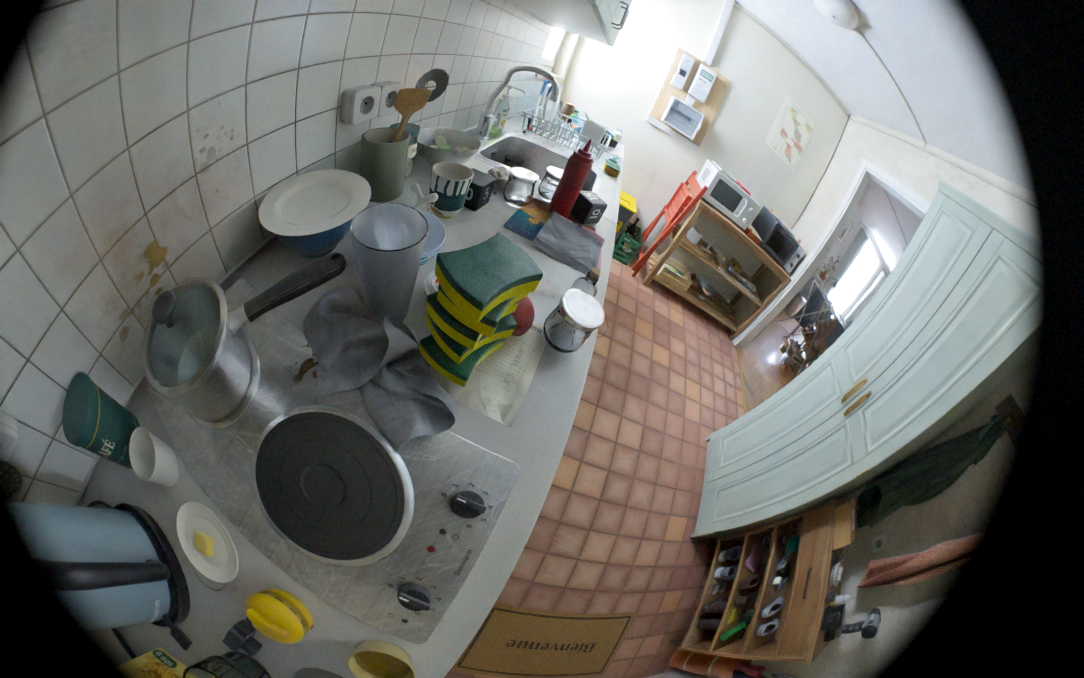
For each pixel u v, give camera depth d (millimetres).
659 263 2057
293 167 404
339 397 305
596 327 392
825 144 997
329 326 346
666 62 1436
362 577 164
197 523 95
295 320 352
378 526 210
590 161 598
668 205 2075
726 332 2190
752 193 1717
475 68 766
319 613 102
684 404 1537
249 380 259
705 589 554
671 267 2274
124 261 114
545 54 1694
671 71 1458
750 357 2068
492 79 914
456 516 251
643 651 355
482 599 181
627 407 1442
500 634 505
